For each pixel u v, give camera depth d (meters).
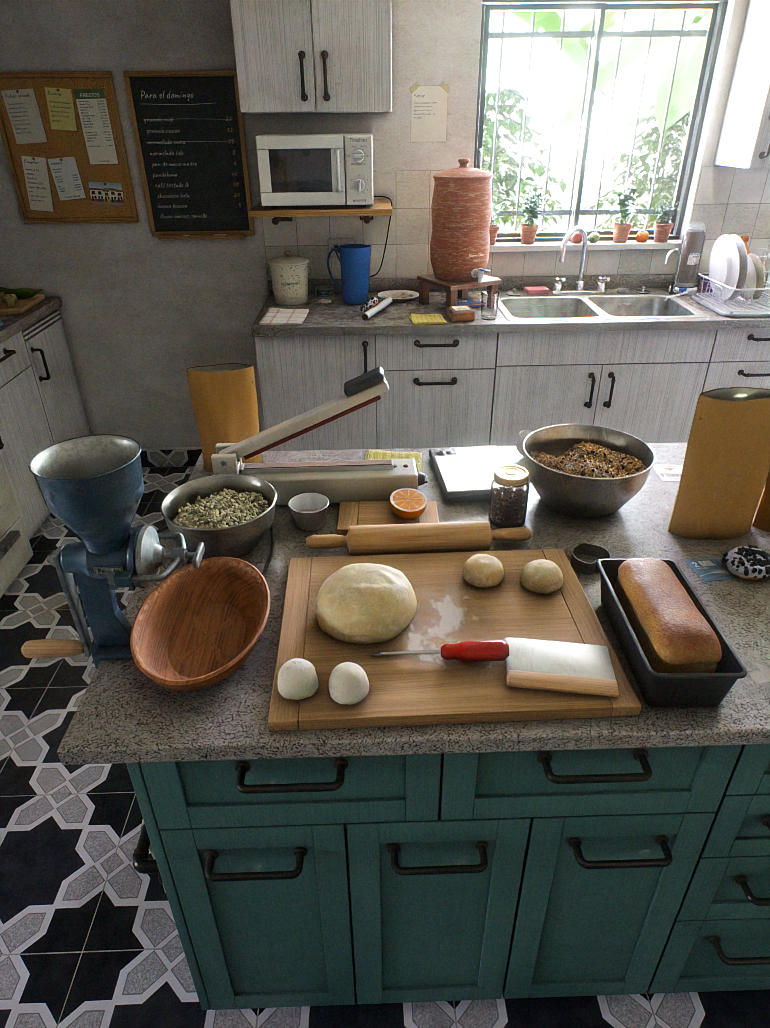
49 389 3.032
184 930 1.160
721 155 2.844
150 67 2.678
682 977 1.304
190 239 3.009
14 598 2.596
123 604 2.557
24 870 1.650
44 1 2.563
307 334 2.628
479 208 2.601
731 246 2.679
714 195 2.976
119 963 1.465
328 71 2.427
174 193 2.901
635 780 0.920
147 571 0.921
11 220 2.948
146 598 1.032
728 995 1.401
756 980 1.308
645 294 3.038
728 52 2.709
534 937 1.204
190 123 2.770
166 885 1.091
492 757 0.962
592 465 1.313
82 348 3.246
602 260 3.104
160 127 2.774
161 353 3.270
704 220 3.028
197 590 1.104
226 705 0.921
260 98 2.463
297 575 1.150
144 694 0.941
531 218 2.999
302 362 2.726
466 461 1.506
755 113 2.593
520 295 3.045
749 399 1.197
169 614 1.055
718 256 2.755
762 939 1.241
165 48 2.648
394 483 1.372
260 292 3.136
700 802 1.019
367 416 2.855
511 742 0.874
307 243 3.029
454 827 1.033
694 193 2.972
